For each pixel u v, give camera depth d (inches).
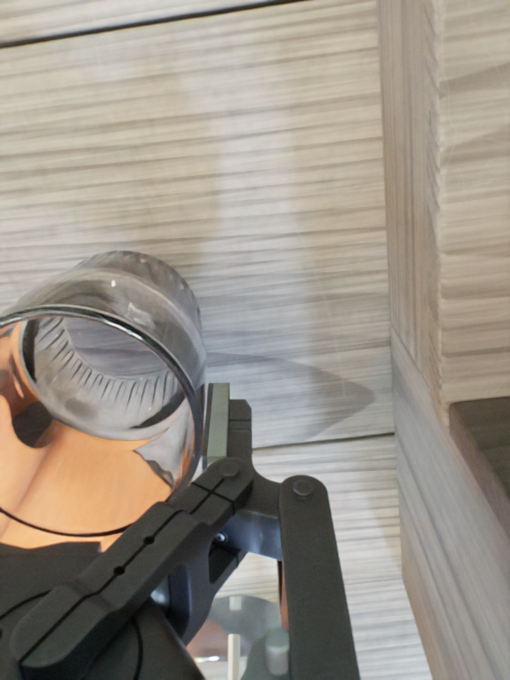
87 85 8.27
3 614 4.65
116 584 4.62
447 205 5.55
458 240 5.67
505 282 5.83
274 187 8.79
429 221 5.92
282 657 4.42
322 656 4.33
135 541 4.97
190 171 8.71
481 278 5.82
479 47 5.04
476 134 5.31
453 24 4.97
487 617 6.13
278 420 10.32
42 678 4.02
